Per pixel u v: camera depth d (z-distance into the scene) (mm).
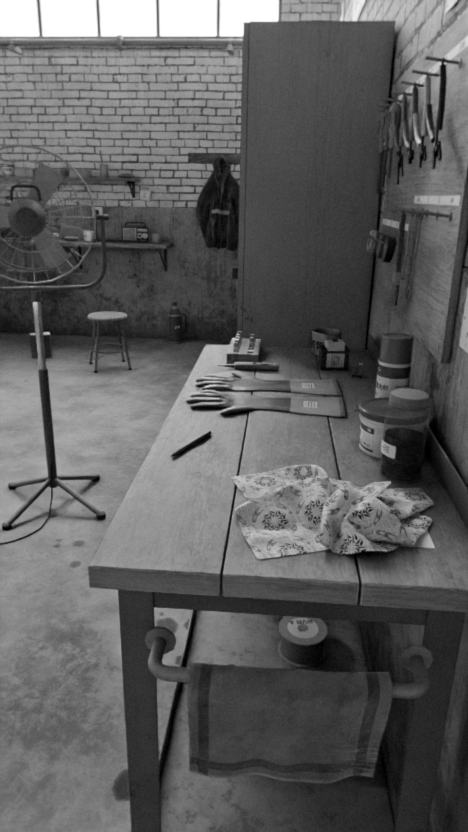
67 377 4598
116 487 2887
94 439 3447
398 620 825
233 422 1310
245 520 903
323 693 739
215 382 1546
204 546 845
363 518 850
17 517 2542
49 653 1839
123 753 1515
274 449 1174
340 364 1717
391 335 1227
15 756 1502
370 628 1811
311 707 750
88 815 1362
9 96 5306
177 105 5222
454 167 1061
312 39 1819
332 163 1929
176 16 5149
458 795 947
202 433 1246
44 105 5308
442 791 1031
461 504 931
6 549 2371
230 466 1097
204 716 764
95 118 5310
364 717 750
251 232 2019
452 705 997
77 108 5294
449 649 829
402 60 1708
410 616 821
